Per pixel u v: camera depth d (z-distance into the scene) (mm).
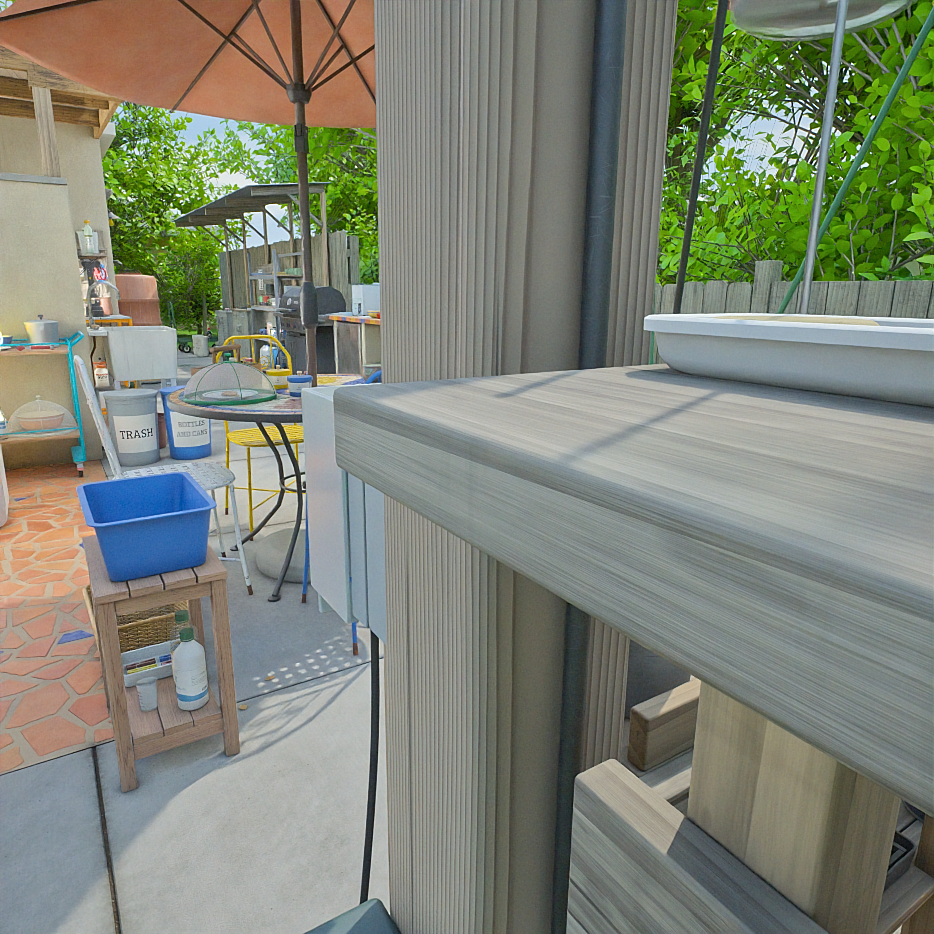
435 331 253
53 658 2107
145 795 1540
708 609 71
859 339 138
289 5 2587
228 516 3432
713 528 69
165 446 4908
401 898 356
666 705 377
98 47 2424
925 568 56
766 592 65
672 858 202
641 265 259
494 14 207
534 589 264
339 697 1917
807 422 119
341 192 13468
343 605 386
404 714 323
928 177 4330
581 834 237
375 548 342
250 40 2749
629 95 239
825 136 222
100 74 2566
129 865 1353
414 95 245
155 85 2807
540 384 165
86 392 2444
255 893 1293
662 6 238
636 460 91
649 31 237
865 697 58
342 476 363
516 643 265
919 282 2698
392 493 135
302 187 2531
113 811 1492
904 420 122
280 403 2409
